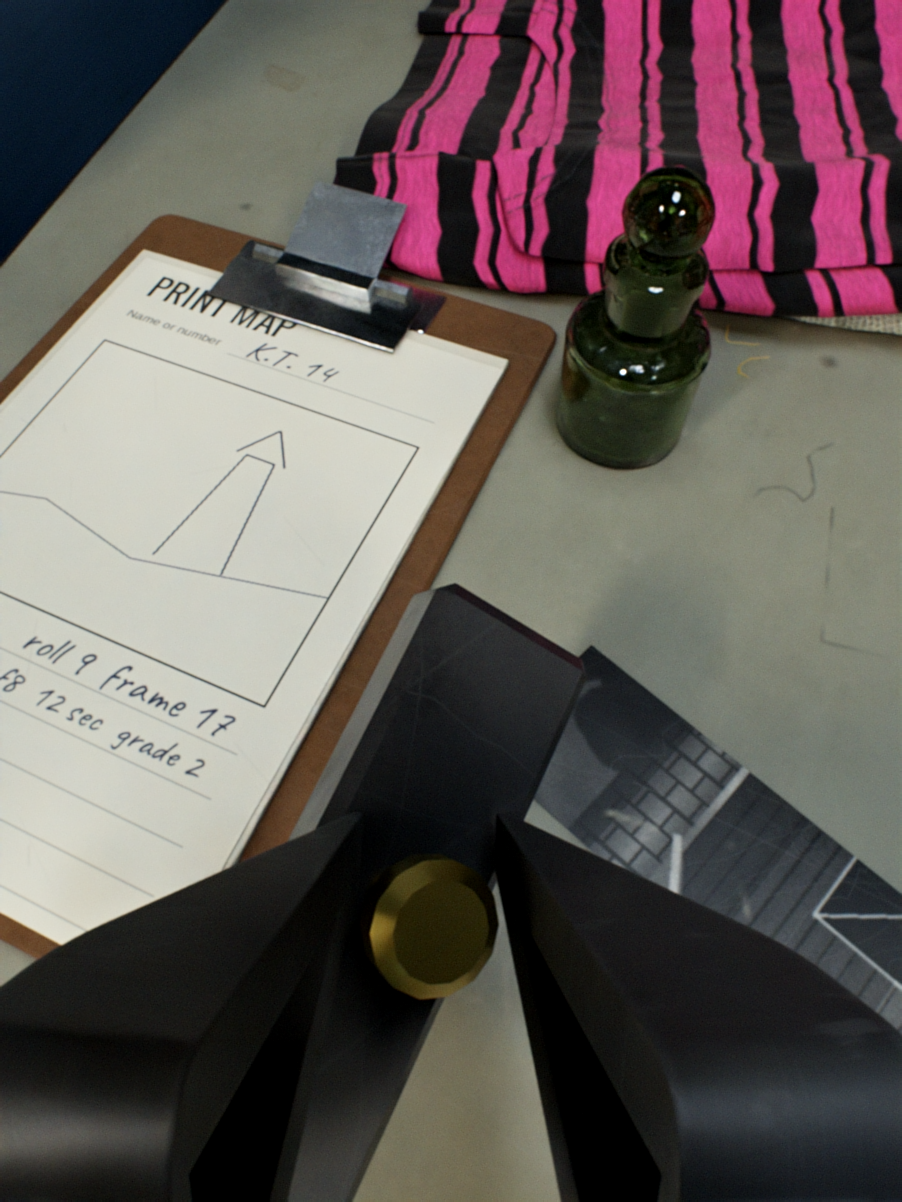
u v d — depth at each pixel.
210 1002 0.074
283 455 0.279
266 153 0.372
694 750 0.237
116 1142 0.062
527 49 0.404
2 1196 0.062
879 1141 0.064
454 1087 0.196
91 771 0.226
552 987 0.114
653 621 0.258
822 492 0.282
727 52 0.381
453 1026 0.203
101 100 0.434
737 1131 0.063
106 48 0.427
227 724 0.233
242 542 0.262
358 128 0.381
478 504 0.278
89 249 0.339
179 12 0.478
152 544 0.262
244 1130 0.098
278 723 0.233
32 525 0.265
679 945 0.087
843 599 0.262
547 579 0.265
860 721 0.242
